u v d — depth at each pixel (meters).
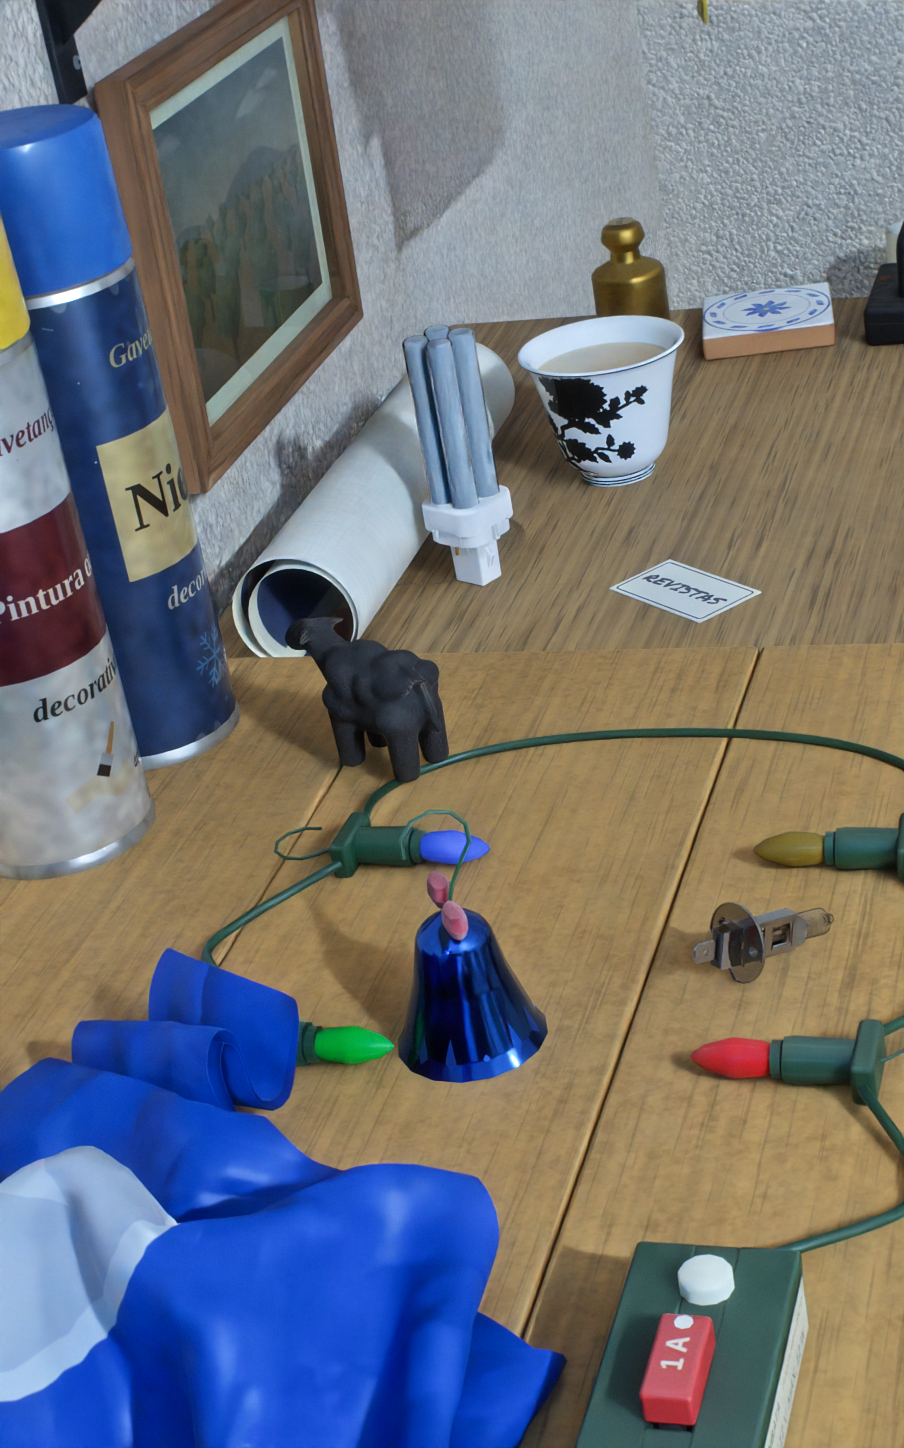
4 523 0.755
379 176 1.357
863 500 1.086
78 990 0.745
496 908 0.748
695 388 1.254
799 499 1.099
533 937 0.729
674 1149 0.626
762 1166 0.614
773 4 1.934
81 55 1.002
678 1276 0.541
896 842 0.723
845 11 1.921
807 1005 0.674
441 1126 0.651
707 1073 0.653
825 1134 0.621
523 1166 0.630
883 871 0.730
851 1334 0.554
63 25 0.974
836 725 0.818
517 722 0.859
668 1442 0.501
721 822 0.772
